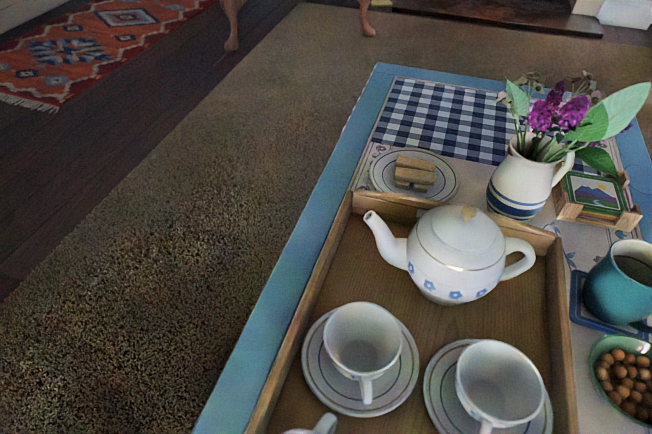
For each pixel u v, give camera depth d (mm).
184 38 2228
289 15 2421
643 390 484
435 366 509
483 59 2083
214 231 1272
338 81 1913
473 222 523
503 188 663
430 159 809
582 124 503
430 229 539
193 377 964
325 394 485
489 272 517
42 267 1162
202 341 1028
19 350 999
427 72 1064
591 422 491
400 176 745
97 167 1490
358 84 1892
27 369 966
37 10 2393
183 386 946
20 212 1333
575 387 519
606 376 491
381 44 2183
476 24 2413
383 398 486
